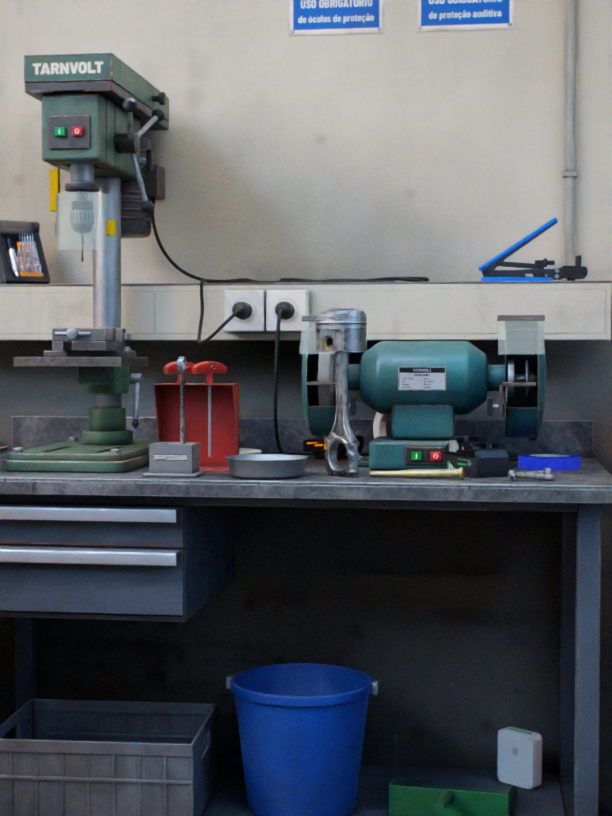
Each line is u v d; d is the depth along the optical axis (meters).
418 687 2.975
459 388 2.560
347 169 2.955
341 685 2.763
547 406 2.914
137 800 2.523
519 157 2.903
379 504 2.377
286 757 2.548
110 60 2.515
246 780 2.634
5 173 3.061
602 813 2.929
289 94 2.966
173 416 2.625
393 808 2.611
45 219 3.052
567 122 2.868
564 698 2.846
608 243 2.884
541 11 2.886
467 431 2.926
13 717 2.707
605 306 2.715
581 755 2.344
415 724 2.979
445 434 2.586
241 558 3.019
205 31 2.987
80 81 2.568
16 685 3.011
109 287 2.768
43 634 3.089
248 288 2.813
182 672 3.047
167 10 2.997
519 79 2.897
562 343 2.905
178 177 3.007
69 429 3.048
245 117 2.981
